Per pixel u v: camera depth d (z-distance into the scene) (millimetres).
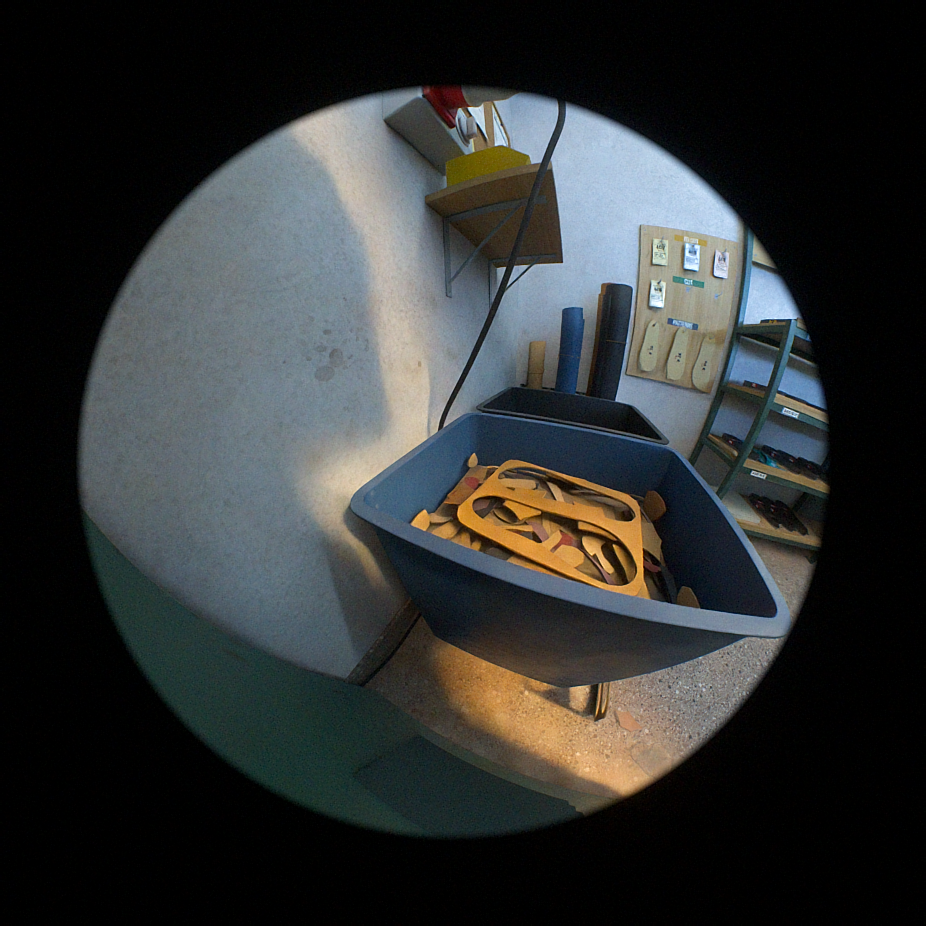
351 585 334
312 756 60
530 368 950
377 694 339
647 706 250
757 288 293
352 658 354
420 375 395
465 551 168
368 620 392
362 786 56
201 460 124
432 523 368
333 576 294
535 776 189
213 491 137
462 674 419
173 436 99
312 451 235
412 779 84
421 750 154
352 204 159
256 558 182
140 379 67
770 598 64
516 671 393
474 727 302
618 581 213
